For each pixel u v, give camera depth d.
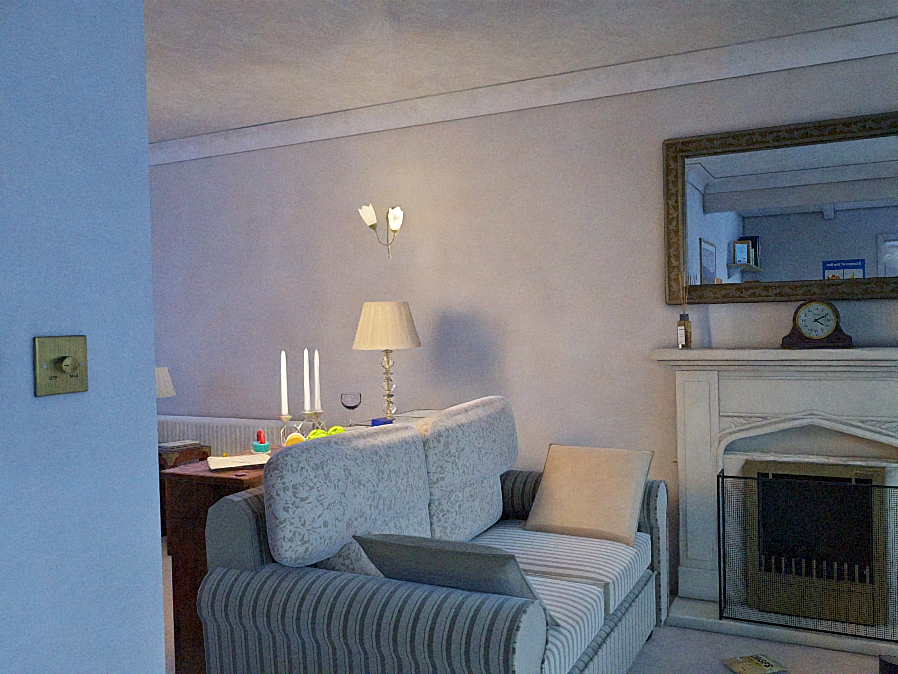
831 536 3.177
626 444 3.577
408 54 3.252
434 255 3.987
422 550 1.858
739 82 3.316
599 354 3.620
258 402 4.525
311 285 4.334
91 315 1.215
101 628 1.223
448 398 3.976
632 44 3.200
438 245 3.975
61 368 1.146
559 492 2.920
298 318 4.380
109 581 1.238
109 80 1.250
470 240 3.895
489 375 3.871
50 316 1.152
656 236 3.489
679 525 3.335
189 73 3.425
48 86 1.154
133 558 1.280
